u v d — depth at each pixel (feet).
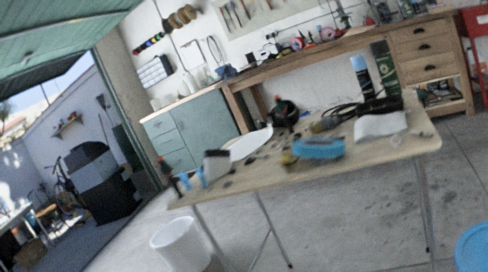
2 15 3.880
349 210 5.873
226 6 9.403
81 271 8.449
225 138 10.631
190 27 10.350
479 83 6.888
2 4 3.548
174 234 6.550
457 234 3.983
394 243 4.518
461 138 6.291
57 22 6.010
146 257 7.586
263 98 11.000
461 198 4.604
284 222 6.489
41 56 7.399
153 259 7.336
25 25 4.959
